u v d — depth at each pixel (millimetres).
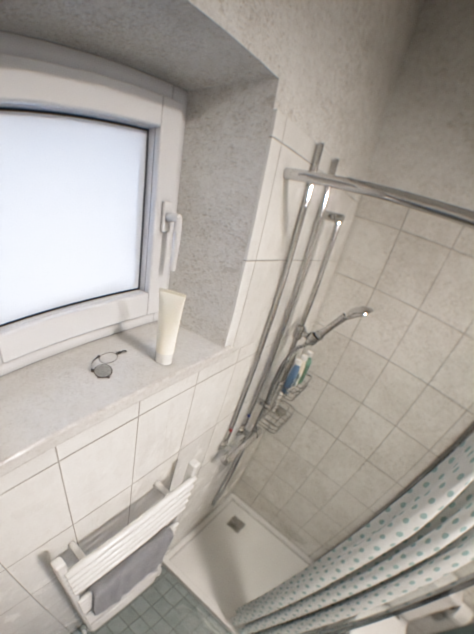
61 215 435
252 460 1888
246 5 164
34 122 298
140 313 681
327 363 1186
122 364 596
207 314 669
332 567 766
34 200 388
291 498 1743
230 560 1839
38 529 604
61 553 756
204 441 989
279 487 1791
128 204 498
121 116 334
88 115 325
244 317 656
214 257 567
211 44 211
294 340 885
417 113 431
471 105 326
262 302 674
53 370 575
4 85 222
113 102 309
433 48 303
